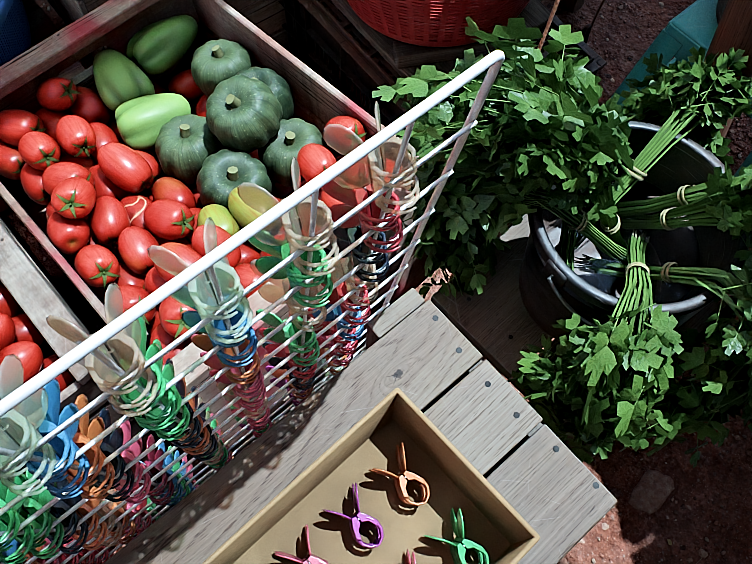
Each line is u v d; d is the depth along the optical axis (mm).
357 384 648
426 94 702
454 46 1235
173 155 1046
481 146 706
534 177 733
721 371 734
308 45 1437
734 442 1338
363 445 623
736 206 692
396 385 649
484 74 739
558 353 782
